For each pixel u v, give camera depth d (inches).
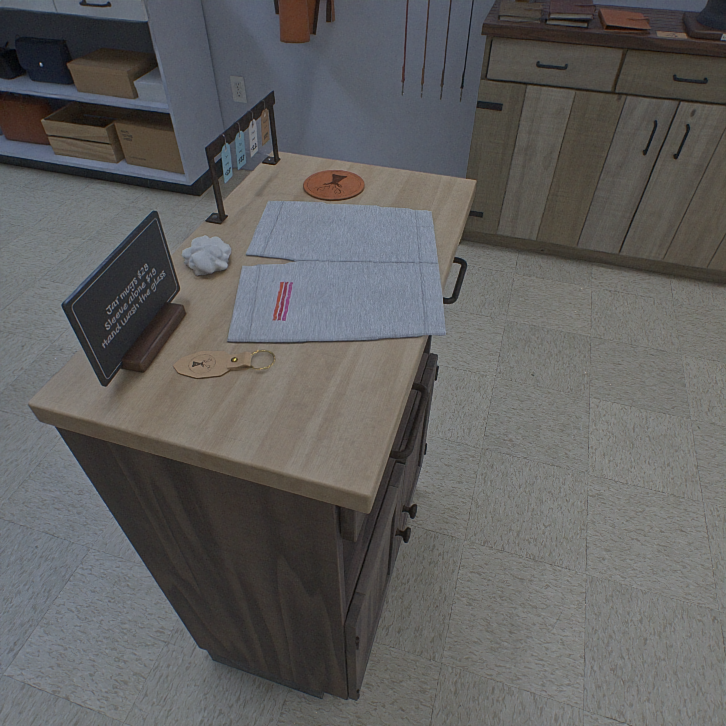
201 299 26.63
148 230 23.20
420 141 98.04
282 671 42.08
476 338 76.90
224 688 46.09
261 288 27.02
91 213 100.13
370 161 103.54
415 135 97.55
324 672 38.63
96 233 95.42
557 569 53.49
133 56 96.33
